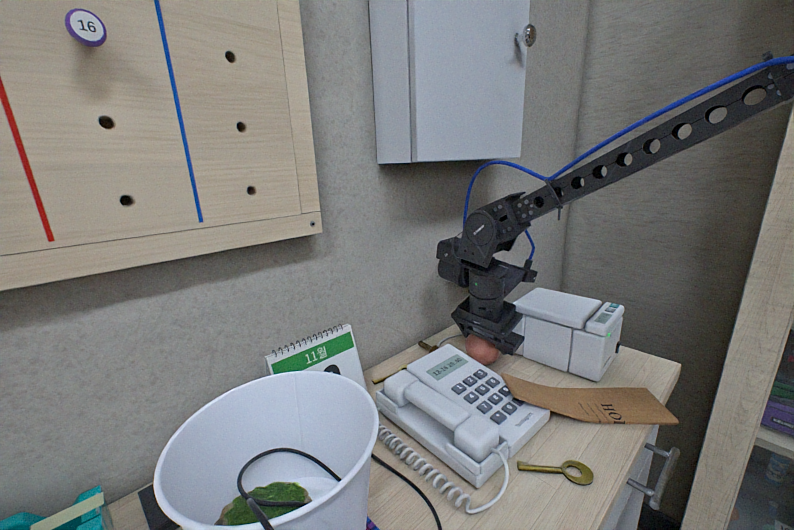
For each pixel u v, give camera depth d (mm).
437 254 613
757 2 761
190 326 429
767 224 569
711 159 870
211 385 460
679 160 915
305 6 451
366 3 509
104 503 365
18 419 339
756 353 614
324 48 479
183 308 420
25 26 276
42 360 343
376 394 524
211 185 387
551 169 1006
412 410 503
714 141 859
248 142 405
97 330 368
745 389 636
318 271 539
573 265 1175
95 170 320
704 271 929
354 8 498
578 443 463
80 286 352
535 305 636
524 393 507
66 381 359
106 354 377
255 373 499
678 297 984
